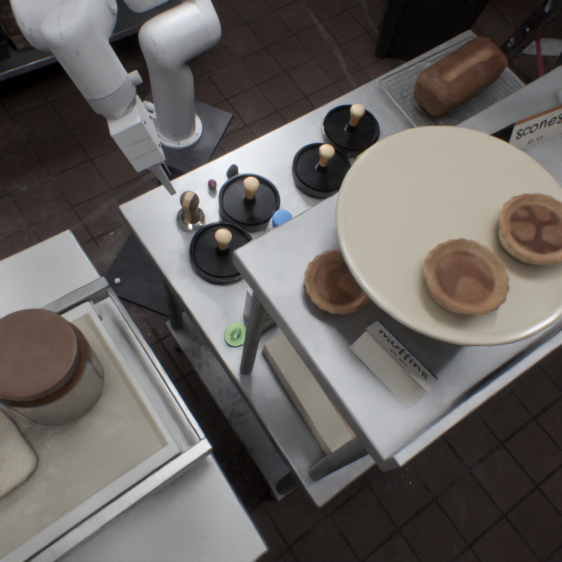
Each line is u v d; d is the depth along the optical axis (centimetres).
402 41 252.8
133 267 204.6
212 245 110.4
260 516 177.9
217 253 109.6
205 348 172.1
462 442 194.7
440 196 55.1
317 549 176.3
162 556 90.1
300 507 180.2
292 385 97.6
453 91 124.1
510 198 55.9
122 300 200.5
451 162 56.9
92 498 83.9
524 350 60.6
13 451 83.1
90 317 94.5
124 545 90.2
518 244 51.6
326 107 130.3
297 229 63.3
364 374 57.4
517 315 50.9
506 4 283.3
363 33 266.3
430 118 129.7
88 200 215.1
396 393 56.9
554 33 278.9
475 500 187.8
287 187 120.3
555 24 281.2
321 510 180.6
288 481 134.2
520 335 50.0
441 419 53.4
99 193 216.6
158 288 202.4
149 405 89.9
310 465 98.0
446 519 184.4
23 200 211.7
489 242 53.6
